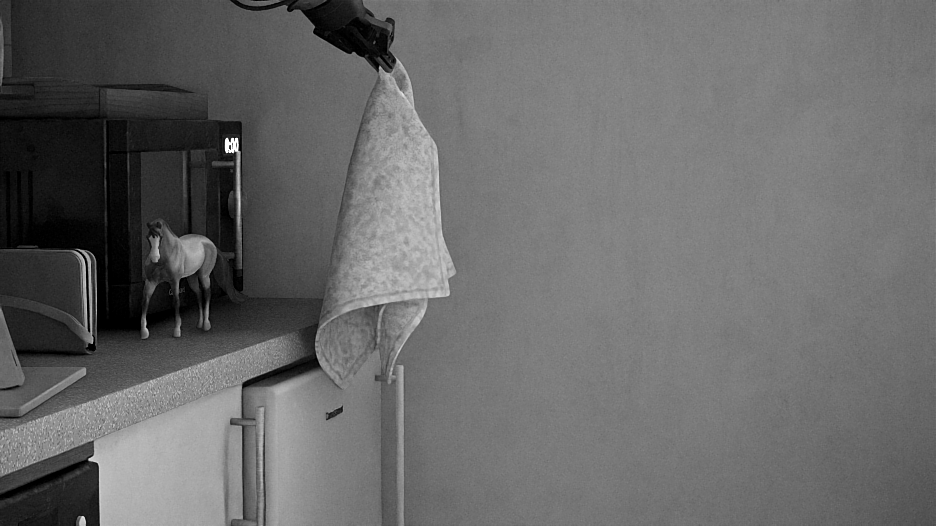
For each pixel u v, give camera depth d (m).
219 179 2.937
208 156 2.886
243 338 2.498
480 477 3.064
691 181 2.966
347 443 2.850
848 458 2.945
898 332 2.918
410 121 2.620
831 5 2.907
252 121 3.102
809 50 2.918
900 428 2.926
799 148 2.930
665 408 2.997
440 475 3.077
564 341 3.022
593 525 3.032
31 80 2.631
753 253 2.954
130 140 2.587
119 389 2.009
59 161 2.603
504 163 3.024
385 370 2.676
